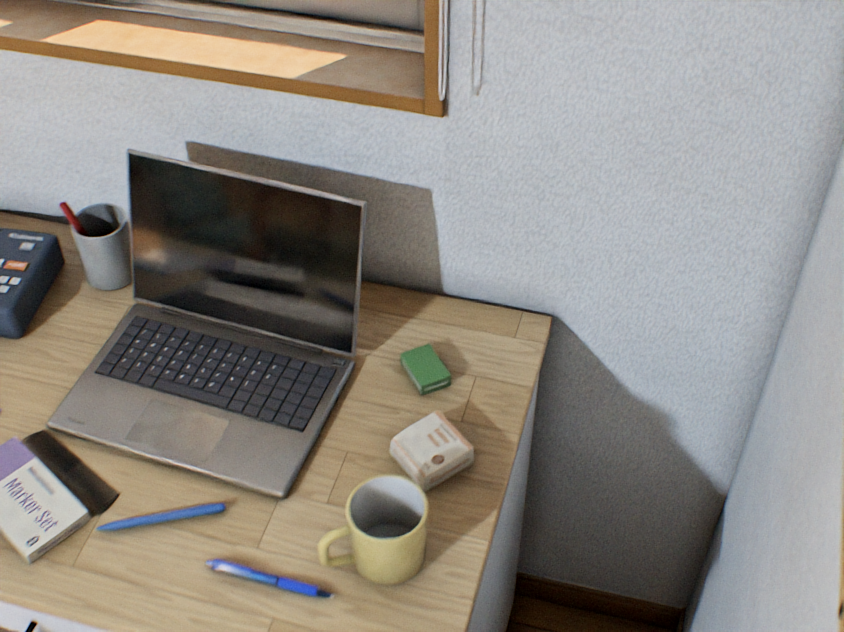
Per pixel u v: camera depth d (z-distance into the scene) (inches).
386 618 44.64
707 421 59.61
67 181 59.40
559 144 49.40
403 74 50.46
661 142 47.91
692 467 62.61
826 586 31.83
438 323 56.02
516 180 51.47
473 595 45.40
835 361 37.62
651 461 63.17
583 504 67.72
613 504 66.94
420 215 54.55
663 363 57.38
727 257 51.40
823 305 42.45
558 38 45.64
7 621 48.06
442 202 53.59
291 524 47.71
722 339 55.11
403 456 49.07
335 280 51.55
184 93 52.93
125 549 46.76
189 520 47.81
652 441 61.93
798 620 34.92
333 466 49.86
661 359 57.21
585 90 47.07
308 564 46.35
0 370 53.67
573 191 51.05
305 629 44.27
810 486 37.65
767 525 45.60
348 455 50.29
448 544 47.07
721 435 60.10
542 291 56.02
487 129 49.85
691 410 59.33
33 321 55.97
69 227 60.96
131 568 46.12
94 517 47.86
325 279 51.70
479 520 47.92
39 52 52.94
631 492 65.66
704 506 64.82
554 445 64.42
